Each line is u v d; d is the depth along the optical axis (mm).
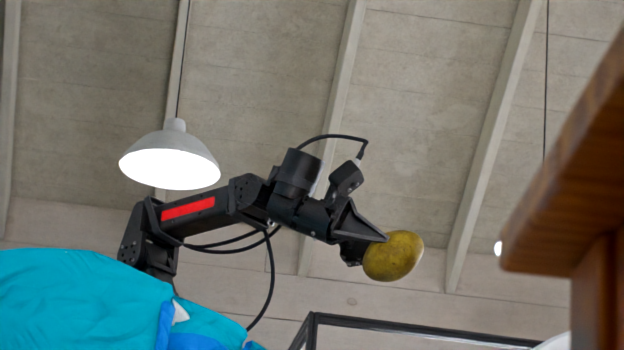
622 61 672
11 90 6641
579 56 6756
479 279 7421
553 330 7380
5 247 7156
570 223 820
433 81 6839
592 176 766
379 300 7313
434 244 7430
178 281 7213
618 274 808
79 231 7235
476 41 6708
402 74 6815
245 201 2628
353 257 2604
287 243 7352
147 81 6840
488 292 7405
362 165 7132
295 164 2594
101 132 7015
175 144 5269
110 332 2141
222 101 6906
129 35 6689
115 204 7278
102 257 2178
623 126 715
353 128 7000
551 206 802
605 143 732
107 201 7266
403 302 7326
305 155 2593
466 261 7443
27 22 6649
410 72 6809
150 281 2166
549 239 842
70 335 2112
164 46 6724
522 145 7059
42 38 6699
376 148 7070
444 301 7355
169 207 2768
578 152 743
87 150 7079
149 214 2781
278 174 2601
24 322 2129
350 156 7099
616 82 680
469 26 6661
